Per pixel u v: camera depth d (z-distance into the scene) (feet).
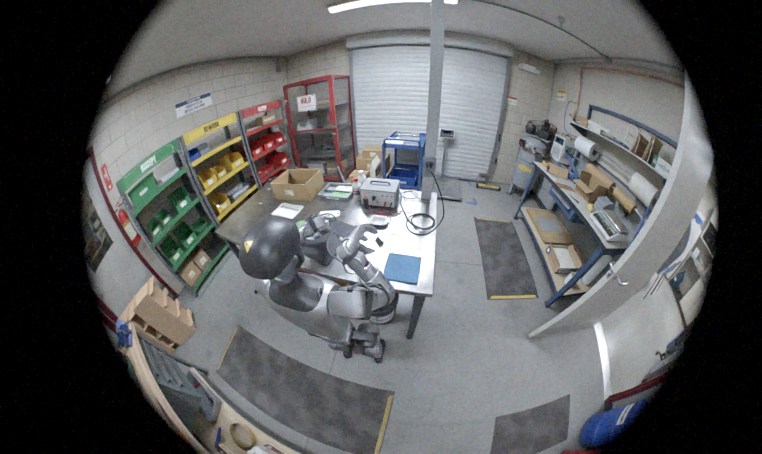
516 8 2.175
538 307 4.086
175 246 3.273
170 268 2.464
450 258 5.968
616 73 1.784
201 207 4.818
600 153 3.551
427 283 2.107
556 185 4.500
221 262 5.014
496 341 3.521
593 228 2.754
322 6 2.852
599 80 2.813
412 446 1.430
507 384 2.458
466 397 2.412
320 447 1.138
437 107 2.493
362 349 3.541
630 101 1.688
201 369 1.408
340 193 3.650
